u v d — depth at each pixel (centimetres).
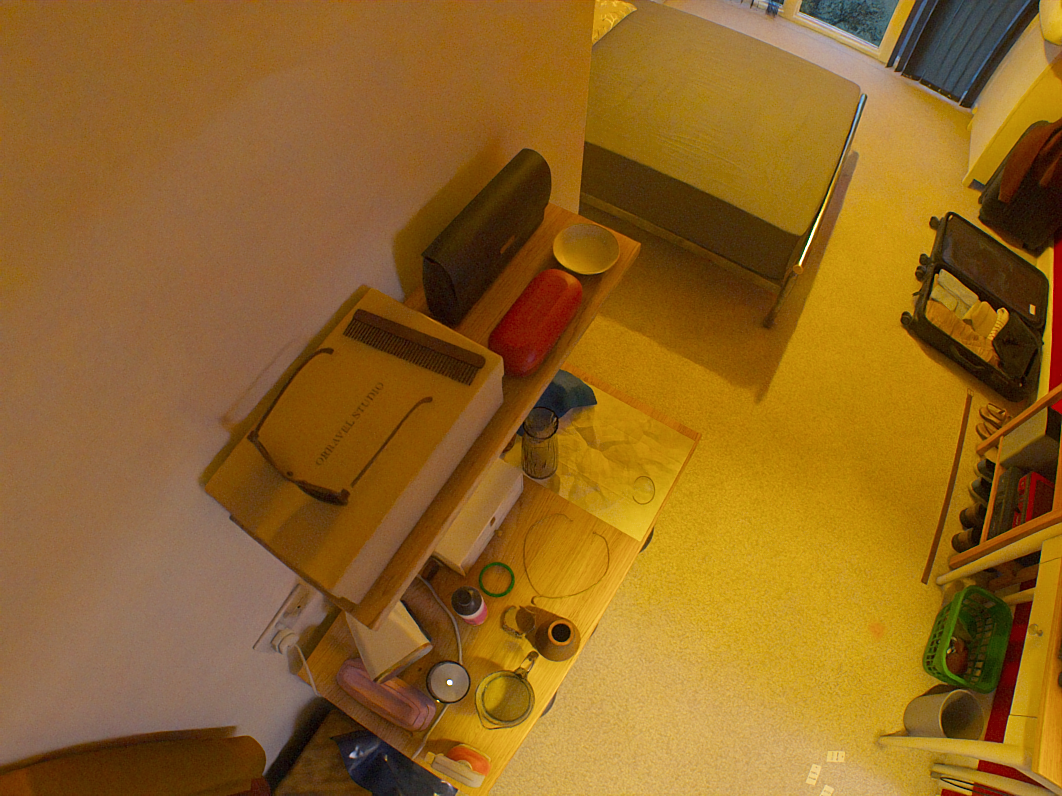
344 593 60.2
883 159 309.6
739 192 216.0
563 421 136.3
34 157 30.4
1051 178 234.6
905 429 228.7
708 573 203.3
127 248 41.2
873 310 256.7
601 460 132.0
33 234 32.8
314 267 65.0
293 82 47.9
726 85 250.1
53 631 48.7
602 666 188.9
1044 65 234.1
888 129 325.0
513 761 174.0
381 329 71.0
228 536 73.3
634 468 131.2
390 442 64.8
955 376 241.1
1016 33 293.0
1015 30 291.4
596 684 186.1
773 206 213.3
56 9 27.6
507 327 77.8
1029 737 111.9
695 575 203.0
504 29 71.8
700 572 203.5
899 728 173.4
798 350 245.7
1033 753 107.3
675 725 179.2
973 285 250.5
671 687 185.3
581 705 182.9
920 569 201.0
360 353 69.9
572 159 115.7
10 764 50.6
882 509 212.9
